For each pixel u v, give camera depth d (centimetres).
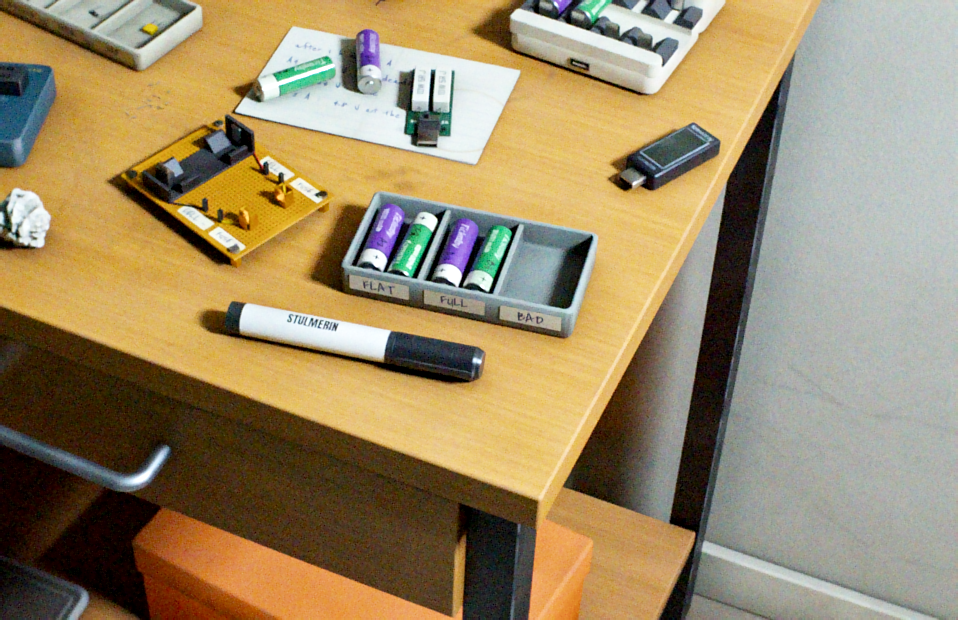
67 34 114.4
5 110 106.1
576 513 166.3
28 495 164.9
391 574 99.4
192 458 100.0
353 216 103.6
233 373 94.6
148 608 156.6
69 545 161.0
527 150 108.4
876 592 171.2
